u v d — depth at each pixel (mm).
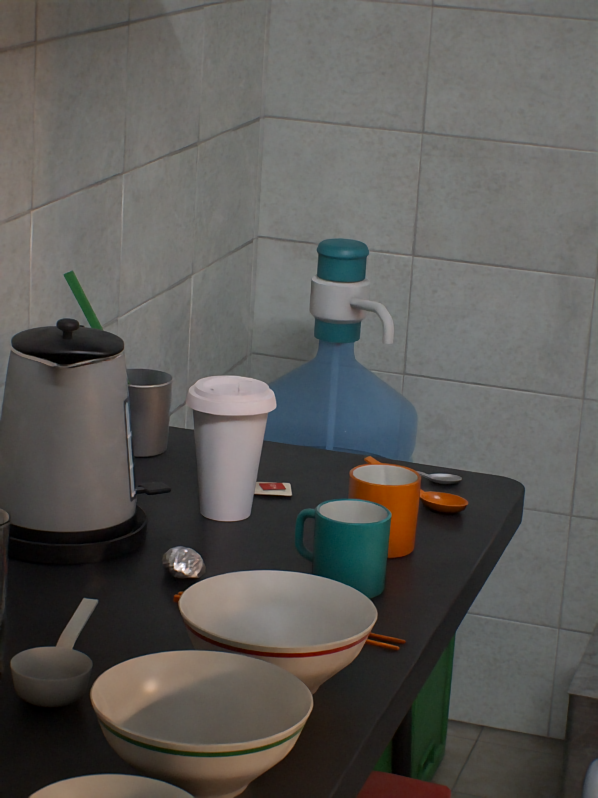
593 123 3157
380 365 3364
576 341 3255
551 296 3248
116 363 2078
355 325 3054
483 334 3298
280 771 1661
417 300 3316
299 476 2398
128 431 2110
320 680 1775
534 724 3450
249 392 2192
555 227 3218
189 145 2972
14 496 2082
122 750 1571
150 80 2779
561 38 3138
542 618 3396
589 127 3161
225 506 2224
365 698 1808
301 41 3260
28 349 2055
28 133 2408
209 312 3172
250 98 3223
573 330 3252
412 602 2035
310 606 1883
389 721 1809
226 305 3252
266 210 3352
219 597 1868
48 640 1889
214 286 3179
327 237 3333
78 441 2060
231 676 1698
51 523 2074
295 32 3259
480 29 3171
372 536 2012
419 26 3199
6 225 2386
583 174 3183
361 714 1775
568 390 3280
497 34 3165
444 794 2262
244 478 2217
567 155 3182
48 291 2534
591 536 3333
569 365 3269
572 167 3185
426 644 1936
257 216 3348
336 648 1742
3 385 2443
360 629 1829
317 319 3059
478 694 3467
